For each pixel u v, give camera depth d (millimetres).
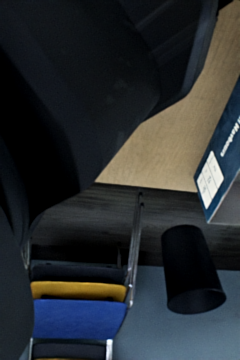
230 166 344
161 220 1760
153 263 1937
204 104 365
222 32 307
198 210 1711
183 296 1755
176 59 70
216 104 366
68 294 1211
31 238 1802
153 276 1876
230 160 346
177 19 65
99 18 57
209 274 1563
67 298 1233
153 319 1685
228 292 1895
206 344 1637
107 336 1364
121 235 1846
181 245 1689
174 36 68
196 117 378
